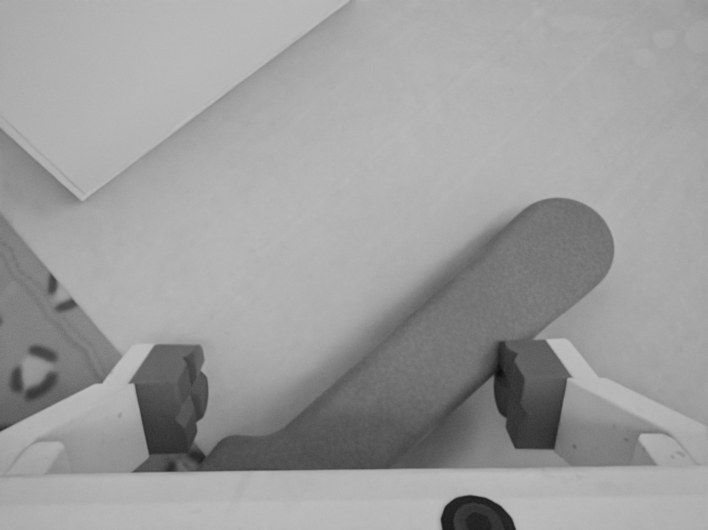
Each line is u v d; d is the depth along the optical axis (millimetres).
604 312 140
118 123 139
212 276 142
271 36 161
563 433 99
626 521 55
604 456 91
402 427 101
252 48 158
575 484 61
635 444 85
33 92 114
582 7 179
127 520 56
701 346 137
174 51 136
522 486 60
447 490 60
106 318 138
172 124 155
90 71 121
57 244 145
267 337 136
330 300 140
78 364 133
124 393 93
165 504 58
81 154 137
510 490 60
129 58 127
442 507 57
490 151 158
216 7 136
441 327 113
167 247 145
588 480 61
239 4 142
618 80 168
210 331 137
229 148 157
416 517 56
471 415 130
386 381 105
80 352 134
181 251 145
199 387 111
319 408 101
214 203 150
